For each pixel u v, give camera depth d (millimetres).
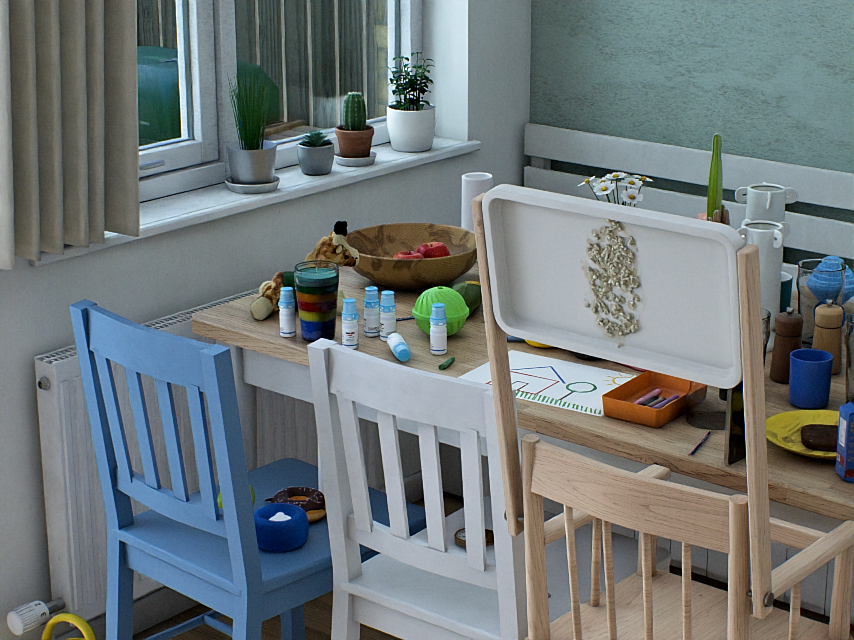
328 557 3062
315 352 2817
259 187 3805
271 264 3880
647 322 2228
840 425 2633
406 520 2832
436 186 4268
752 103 4079
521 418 2931
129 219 3380
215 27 3830
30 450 3459
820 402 2923
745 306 2095
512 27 4377
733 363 2144
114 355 2973
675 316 2195
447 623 2842
